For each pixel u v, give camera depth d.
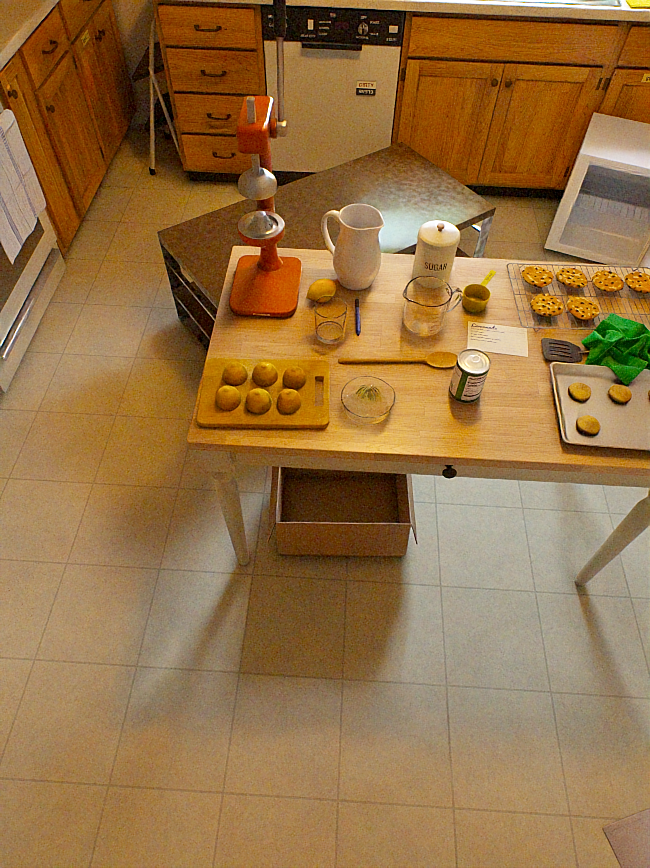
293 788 1.573
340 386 1.410
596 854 1.503
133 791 1.562
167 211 3.057
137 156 3.354
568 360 1.466
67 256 2.831
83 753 1.611
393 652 1.784
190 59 2.641
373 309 1.568
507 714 1.690
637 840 1.516
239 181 1.330
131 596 1.868
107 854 1.482
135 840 1.500
